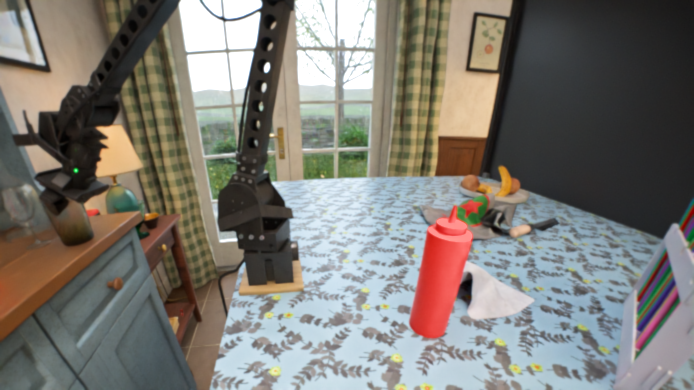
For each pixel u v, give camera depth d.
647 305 0.310
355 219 0.812
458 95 1.680
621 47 0.678
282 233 0.471
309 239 0.689
